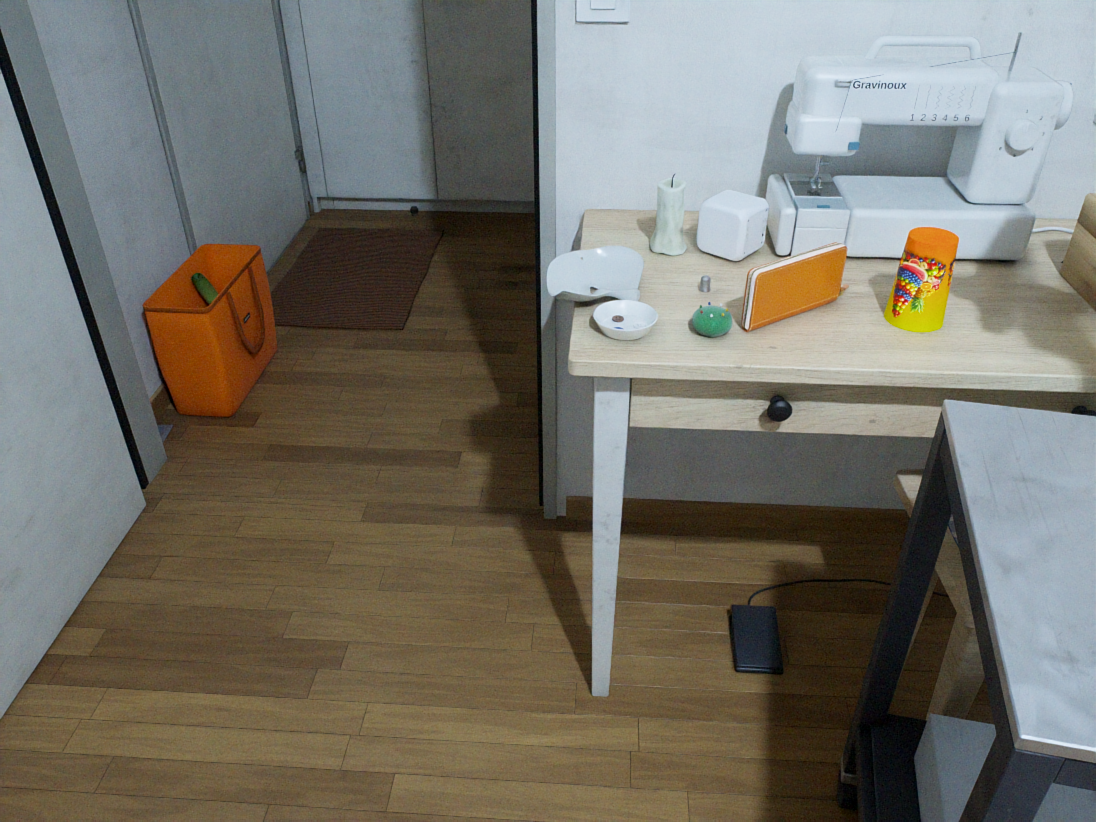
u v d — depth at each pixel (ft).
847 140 4.523
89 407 6.085
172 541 6.590
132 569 6.353
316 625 5.911
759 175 5.235
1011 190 4.572
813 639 5.786
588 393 6.165
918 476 4.787
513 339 9.009
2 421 5.214
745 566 6.337
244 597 6.123
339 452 7.472
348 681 5.535
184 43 8.121
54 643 5.800
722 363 3.915
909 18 4.713
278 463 7.354
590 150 5.224
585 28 4.854
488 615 5.974
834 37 4.790
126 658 5.699
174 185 8.078
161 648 5.760
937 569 4.300
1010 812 2.406
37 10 6.121
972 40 4.444
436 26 10.345
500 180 11.317
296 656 5.699
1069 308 4.312
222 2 8.865
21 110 5.446
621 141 5.182
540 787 4.934
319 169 11.407
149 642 5.801
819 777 4.974
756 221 4.688
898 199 4.728
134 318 7.510
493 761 5.069
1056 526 2.886
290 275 10.187
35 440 5.522
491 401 8.088
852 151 4.559
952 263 3.991
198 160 8.475
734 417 4.221
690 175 5.264
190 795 4.909
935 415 4.135
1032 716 2.293
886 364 3.899
